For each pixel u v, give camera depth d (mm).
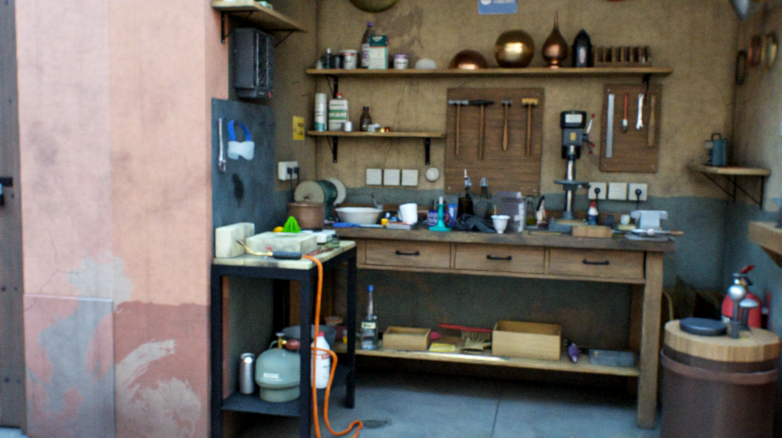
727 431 2497
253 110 3196
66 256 2935
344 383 3851
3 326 3130
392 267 3485
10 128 3037
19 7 2879
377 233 3434
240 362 3051
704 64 3627
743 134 3405
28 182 2941
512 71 3608
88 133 2866
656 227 3120
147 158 2823
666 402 2676
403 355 3577
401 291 4055
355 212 3467
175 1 2741
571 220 3582
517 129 3827
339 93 3920
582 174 3796
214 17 2801
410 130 3963
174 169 2803
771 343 2505
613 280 3277
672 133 3686
